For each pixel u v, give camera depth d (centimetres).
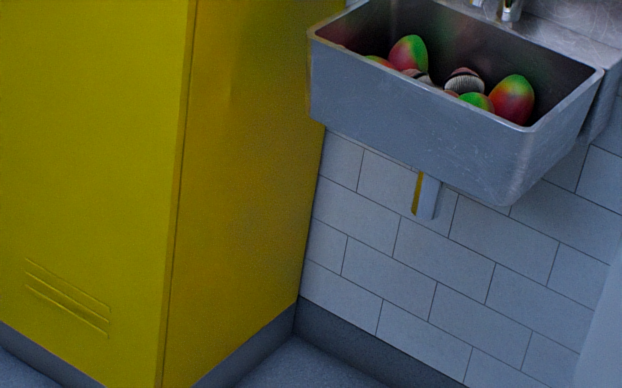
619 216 208.8
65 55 198.9
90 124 202.3
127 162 201.1
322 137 235.6
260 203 225.5
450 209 228.0
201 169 202.6
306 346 262.2
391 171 232.1
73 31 195.6
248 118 208.5
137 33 187.9
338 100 187.0
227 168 209.7
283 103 216.7
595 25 195.2
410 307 243.3
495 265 227.5
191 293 217.9
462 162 179.0
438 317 240.3
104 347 225.0
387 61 195.0
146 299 212.7
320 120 191.1
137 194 202.9
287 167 228.5
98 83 197.3
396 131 183.4
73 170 209.5
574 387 209.1
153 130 194.7
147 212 203.4
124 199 205.2
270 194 227.4
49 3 196.0
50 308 229.3
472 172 178.9
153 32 186.0
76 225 215.1
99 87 197.5
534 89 195.6
